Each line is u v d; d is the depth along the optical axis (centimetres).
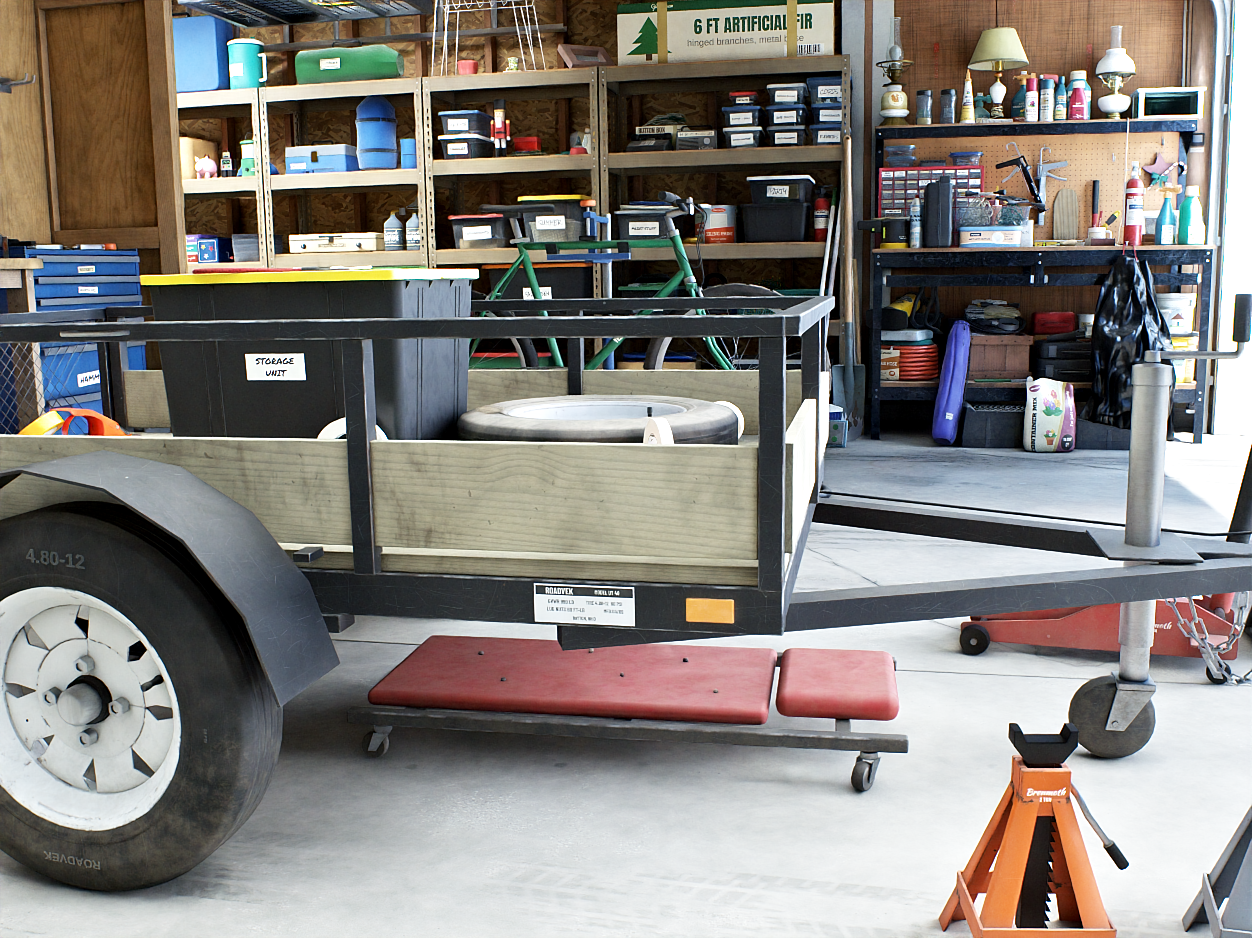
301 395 197.3
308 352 195.3
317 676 145.2
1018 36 571.4
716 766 190.3
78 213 491.2
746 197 620.6
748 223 570.3
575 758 194.4
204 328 149.4
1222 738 196.3
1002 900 128.2
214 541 139.5
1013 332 554.1
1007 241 530.9
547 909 147.5
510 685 198.7
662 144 572.7
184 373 201.1
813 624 159.1
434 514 147.8
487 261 597.5
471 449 145.4
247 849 163.8
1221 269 545.4
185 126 681.1
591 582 145.9
